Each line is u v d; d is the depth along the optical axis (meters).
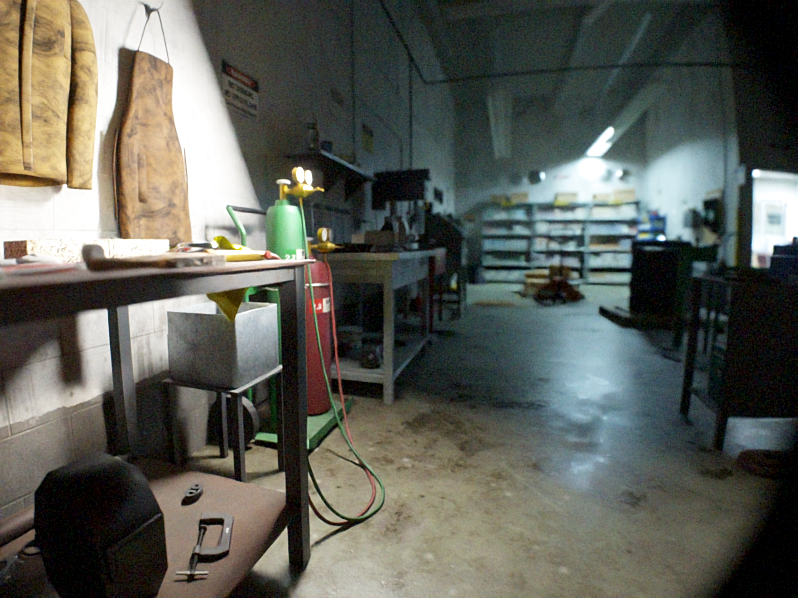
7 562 0.824
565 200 9.706
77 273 0.609
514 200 10.132
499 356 3.526
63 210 1.273
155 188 1.550
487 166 10.662
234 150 2.112
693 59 6.275
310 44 2.868
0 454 1.085
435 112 7.903
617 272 9.794
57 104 1.129
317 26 2.961
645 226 8.591
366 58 4.013
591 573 1.089
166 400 1.527
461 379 2.926
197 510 1.130
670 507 1.349
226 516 1.085
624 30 6.557
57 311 0.501
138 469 0.838
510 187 10.512
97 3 1.313
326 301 2.197
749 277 1.678
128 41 1.457
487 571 1.139
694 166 6.634
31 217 1.174
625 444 1.863
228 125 2.057
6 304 0.441
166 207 1.611
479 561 1.183
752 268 3.010
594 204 9.839
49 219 1.229
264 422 2.232
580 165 9.864
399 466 1.766
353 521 1.390
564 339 4.109
